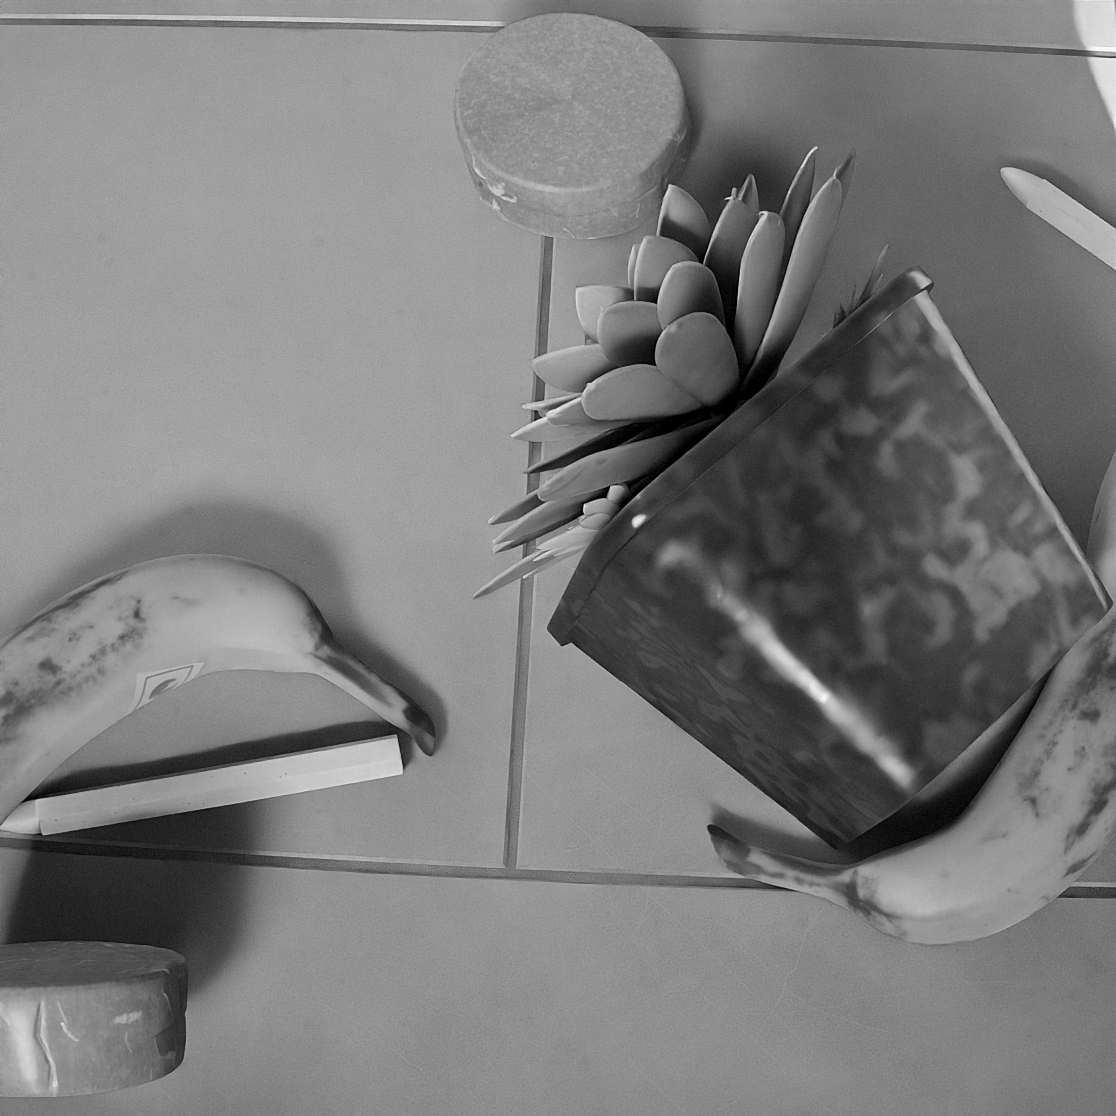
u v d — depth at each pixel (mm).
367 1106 668
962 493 633
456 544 749
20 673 689
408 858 702
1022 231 792
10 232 809
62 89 836
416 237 801
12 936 696
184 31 845
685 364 619
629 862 699
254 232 804
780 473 623
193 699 728
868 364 634
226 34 843
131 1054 617
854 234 794
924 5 836
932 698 620
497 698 724
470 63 795
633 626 653
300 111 826
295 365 780
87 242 806
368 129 822
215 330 788
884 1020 673
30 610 744
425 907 695
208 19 848
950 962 679
